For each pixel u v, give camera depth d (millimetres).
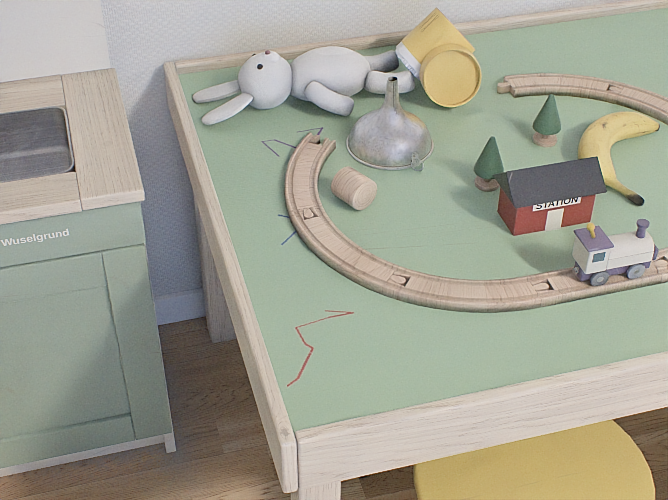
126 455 1593
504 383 1034
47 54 1434
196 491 1541
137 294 1360
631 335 1087
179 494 1537
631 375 1035
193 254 1750
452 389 1027
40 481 1554
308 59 1399
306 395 1021
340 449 981
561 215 1211
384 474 1567
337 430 968
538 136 1364
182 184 1655
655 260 1162
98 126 1354
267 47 1544
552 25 1615
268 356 1044
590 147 1297
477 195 1274
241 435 1624
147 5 1451
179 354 1759
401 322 1101
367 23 1565
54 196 1236
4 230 1242
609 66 1518
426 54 1409
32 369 1400
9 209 1217
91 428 1491
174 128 1587
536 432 1051
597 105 1435
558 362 1056
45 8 1392
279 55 1392
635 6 1645
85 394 1456
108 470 1571
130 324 1389
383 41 1557
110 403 1481
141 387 1468
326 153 1325
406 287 1126
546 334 1087
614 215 1244
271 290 1139
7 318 1334
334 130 1385
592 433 1243
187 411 1662
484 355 1064
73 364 1415
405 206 1257
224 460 1586
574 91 1447
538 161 1331
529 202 1177
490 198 1270
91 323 1378
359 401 1015
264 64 1376
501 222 1233
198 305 1808
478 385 1032
